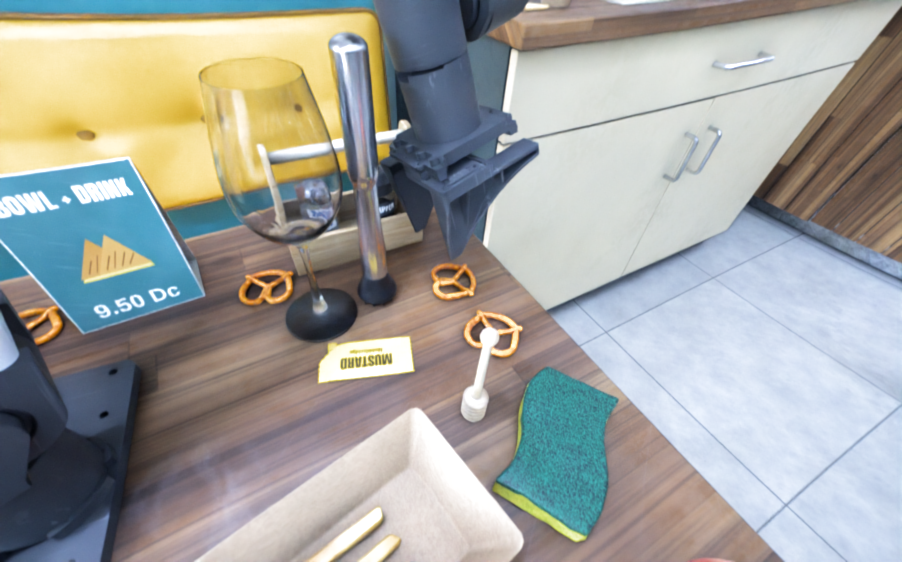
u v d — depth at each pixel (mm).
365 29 805
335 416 318
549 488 263
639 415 331
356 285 423
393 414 322
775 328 1385
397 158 326
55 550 243
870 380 1254
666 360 1265
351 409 323
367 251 355
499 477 267
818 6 870
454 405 330
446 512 272
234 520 264
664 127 918
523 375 354
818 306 1473
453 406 329
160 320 378
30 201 305
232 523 263
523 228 905
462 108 296
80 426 294
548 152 778
